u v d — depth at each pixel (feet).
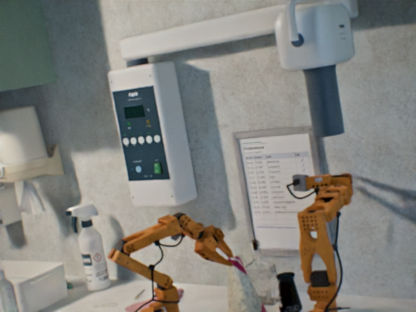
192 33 5.753
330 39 4.513
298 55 4.592
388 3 5.046
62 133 7.316
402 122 5.162
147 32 6.388
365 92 5.282
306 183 5.185
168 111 6.142
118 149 6.893
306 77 4.747
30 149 7.078
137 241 4.878
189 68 6.193
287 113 5.709
